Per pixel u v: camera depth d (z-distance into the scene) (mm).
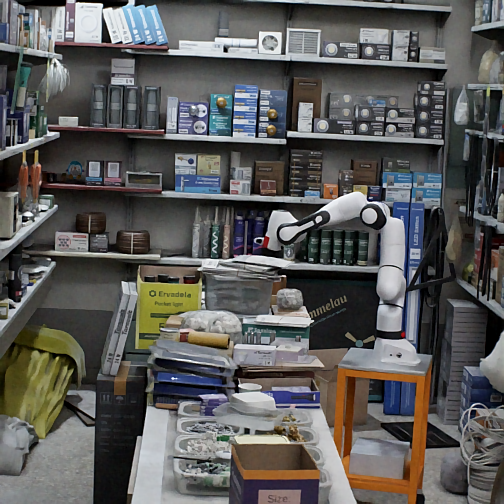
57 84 6520
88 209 7625
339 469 3635
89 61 7495
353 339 7637
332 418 7050
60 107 7528
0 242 5561
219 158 7341
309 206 7675
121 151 7581
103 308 7718
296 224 5486
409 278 7341
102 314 7723
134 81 7289
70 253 7309
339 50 7268
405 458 5495
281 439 3694
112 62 7226
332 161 7640
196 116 7324
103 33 7473
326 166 7643
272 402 4006
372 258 7737
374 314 7645
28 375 6777
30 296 6240
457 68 7585
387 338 5447
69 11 7134
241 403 3982
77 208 7622
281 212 5592
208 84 7542
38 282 6575
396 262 5401
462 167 7661
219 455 3501
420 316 7441
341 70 7561
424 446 5693
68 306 7708
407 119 7346
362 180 7474
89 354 7757
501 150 6973
